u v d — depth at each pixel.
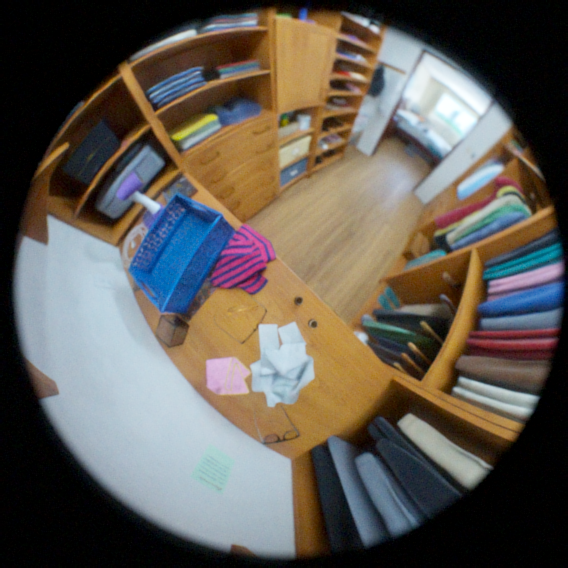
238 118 0.538
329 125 1.052
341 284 1.407
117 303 0.352
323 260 1.439
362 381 0.441
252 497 0.135
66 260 0.141
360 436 0.505
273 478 0.244
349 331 0.469
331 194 1.565
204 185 0.748
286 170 1.266
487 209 0.348
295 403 0.428
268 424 0.410
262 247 0.493
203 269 0.447
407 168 1.752
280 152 0.989
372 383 0.439
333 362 0.453
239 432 0.390
